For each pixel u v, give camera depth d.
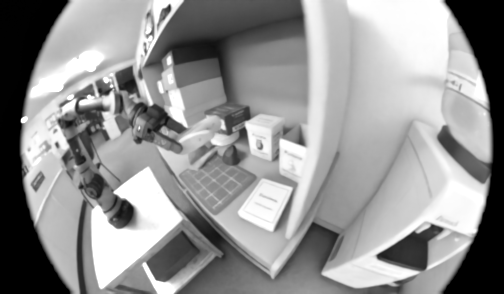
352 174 0.560
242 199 0.430
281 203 0.370
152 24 1.175
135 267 0.249
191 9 0.212
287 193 0.397
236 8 0.266
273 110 0.670
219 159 0.619
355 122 0.454
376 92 0.343
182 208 1.125
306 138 0.519
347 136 0.504
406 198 0.198
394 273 0.179
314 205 0.357
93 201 1.020
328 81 0.114
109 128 2.886
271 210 0.354
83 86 1.848
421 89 0.207
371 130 0.418
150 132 0.252
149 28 1.138
